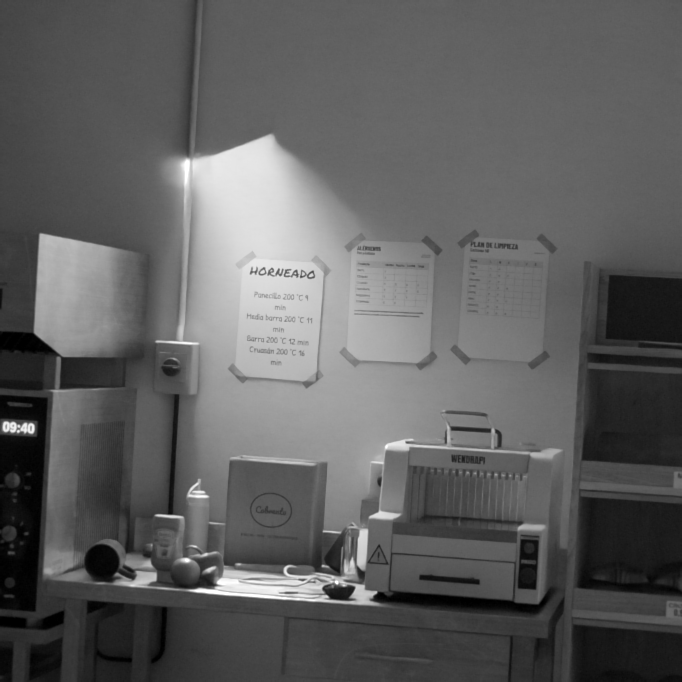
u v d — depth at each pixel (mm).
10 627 4464
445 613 4242
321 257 5025
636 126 4887
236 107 5067
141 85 5113
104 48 5131
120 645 5112
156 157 5104
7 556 4420
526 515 4437
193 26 5089
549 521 4448
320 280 5024
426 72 4981
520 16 4940
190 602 4343
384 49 5000
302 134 5036
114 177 5124
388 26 4999
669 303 4667
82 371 5135
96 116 5133
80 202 5139
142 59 5113
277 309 5043
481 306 4950
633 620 4380
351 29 5016
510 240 4939
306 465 4820
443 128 4972
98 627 5019
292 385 5036
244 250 5061
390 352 4990
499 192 4946
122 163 5120
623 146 4892
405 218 4988
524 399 4931
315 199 5029
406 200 4987
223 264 5070
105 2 5131
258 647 5047
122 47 5122
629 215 4888
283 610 4305
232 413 5063
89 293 4615
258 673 5046
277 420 5042
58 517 4487
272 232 5048
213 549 5015
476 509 4790
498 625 4222
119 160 5122
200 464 5077
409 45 4989
